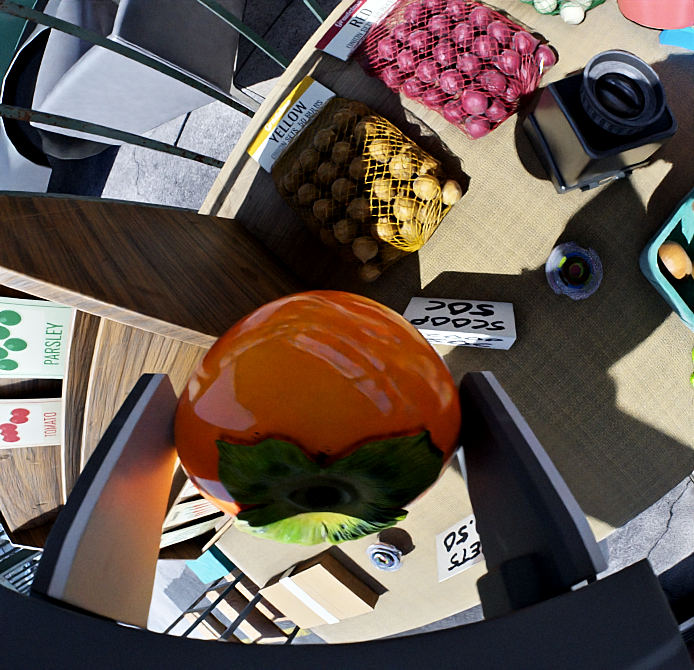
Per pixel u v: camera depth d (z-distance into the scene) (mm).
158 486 69
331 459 62
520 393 278
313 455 61
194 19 595
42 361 178
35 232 132
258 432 60
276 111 300
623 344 234
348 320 65
